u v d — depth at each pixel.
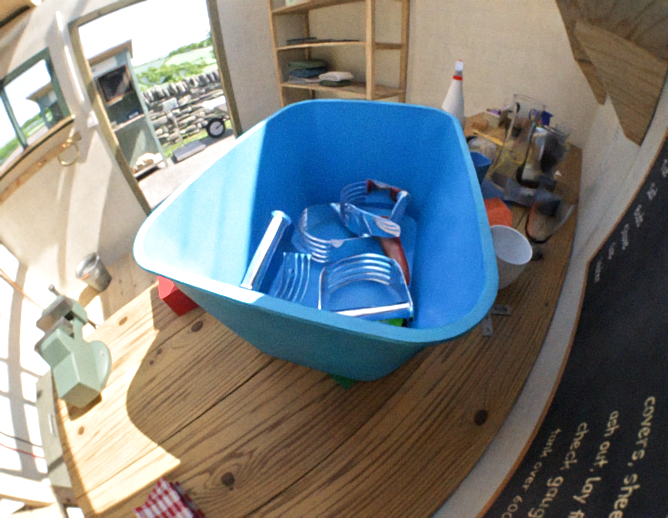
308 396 0.305
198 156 3.021
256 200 0.358
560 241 0.474
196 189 0.247
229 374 0.323
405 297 0.337
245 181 0.328
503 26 0.844
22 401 0.479
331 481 0.229
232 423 0.275
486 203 0.553
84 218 1.350
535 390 0.243
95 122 1.075
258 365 0.334
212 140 3.398
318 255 0.435
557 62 0.765
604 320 0.165
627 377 0.090
